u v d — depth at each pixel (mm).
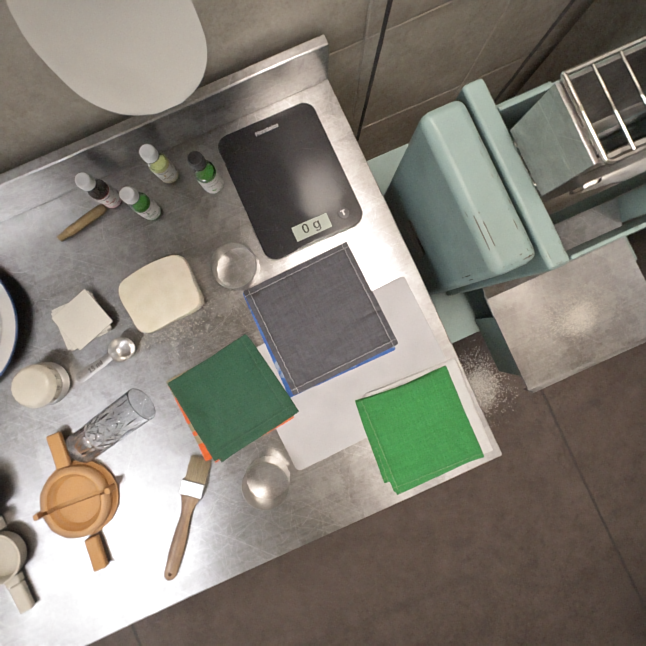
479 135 469
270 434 600
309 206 594
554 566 1421
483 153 464
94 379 603
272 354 599
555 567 1421
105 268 610
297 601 1419
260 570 1423
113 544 594
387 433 588
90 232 612
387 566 1423
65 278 609
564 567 1421
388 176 852
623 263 736
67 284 609
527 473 1433
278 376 599
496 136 463
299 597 1419
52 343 606
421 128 477
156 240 611
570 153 392
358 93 759
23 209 604
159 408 602
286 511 595
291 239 592
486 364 1448
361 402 585
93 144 536
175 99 212
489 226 459
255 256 577
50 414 602
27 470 599
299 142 598
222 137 599
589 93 415
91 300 594
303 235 592
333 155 597
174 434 600
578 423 1440
